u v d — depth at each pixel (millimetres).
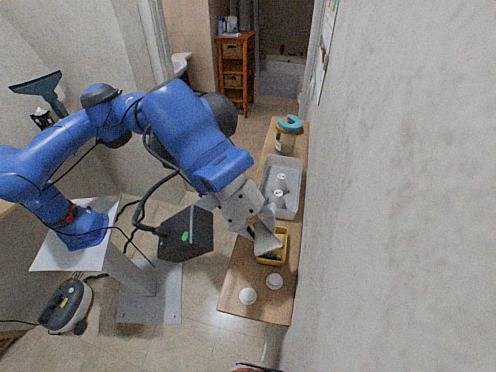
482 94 61
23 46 869
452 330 58
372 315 116
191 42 1941
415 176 101
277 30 2895
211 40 1912
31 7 756
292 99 2823
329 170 340
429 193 87
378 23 165
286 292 445
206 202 273
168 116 272
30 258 1048
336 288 198
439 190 80
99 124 537
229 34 1957
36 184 438
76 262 634
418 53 101
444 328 61
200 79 2272
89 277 1291
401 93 122
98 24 751
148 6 798
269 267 481
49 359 1019
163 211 1779
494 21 63
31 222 1035
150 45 956
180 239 213
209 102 378
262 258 464
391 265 110
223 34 1960
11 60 841
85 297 1161
